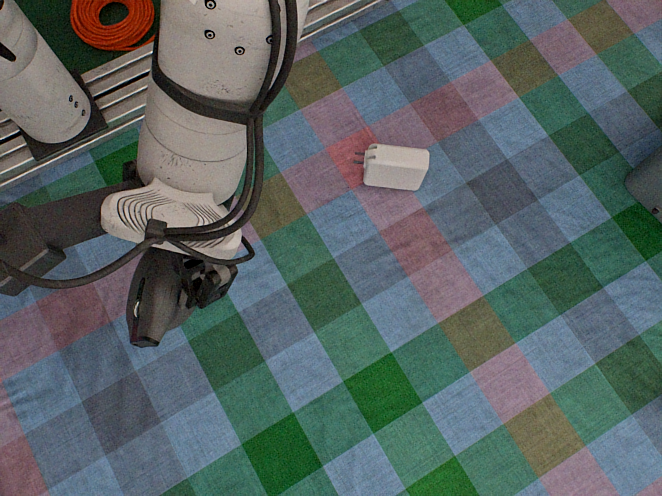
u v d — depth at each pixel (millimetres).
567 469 670
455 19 849
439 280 733
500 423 683
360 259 738
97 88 757
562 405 691
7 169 721
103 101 751
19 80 602
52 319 708
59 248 352
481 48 835
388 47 832
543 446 677
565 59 833
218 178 369
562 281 736
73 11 1853
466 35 841
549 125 801
